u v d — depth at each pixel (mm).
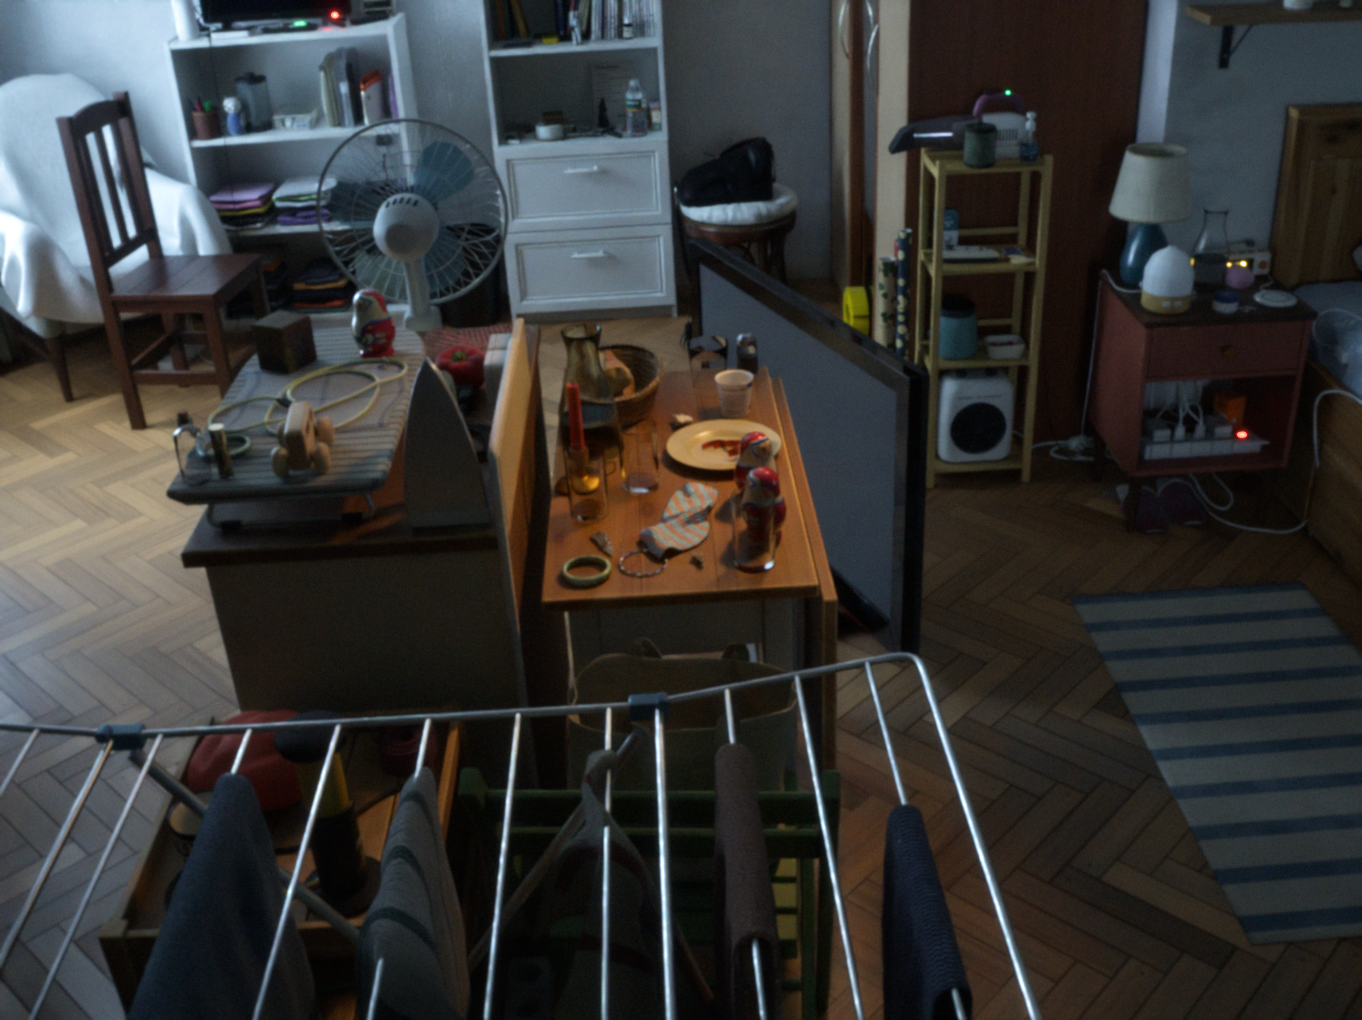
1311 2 3115
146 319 4857
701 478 2246
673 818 1565
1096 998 2206
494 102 4638
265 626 1955
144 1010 1063
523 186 4734
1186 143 3385
